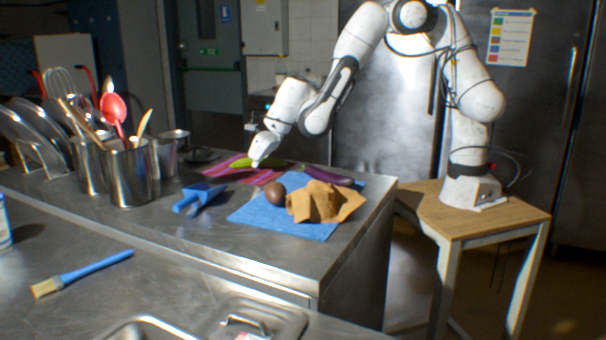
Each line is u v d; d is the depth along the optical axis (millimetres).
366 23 1024
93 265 786
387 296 1989
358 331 626
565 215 2126
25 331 608
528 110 2059
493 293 1985
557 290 1983
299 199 896
